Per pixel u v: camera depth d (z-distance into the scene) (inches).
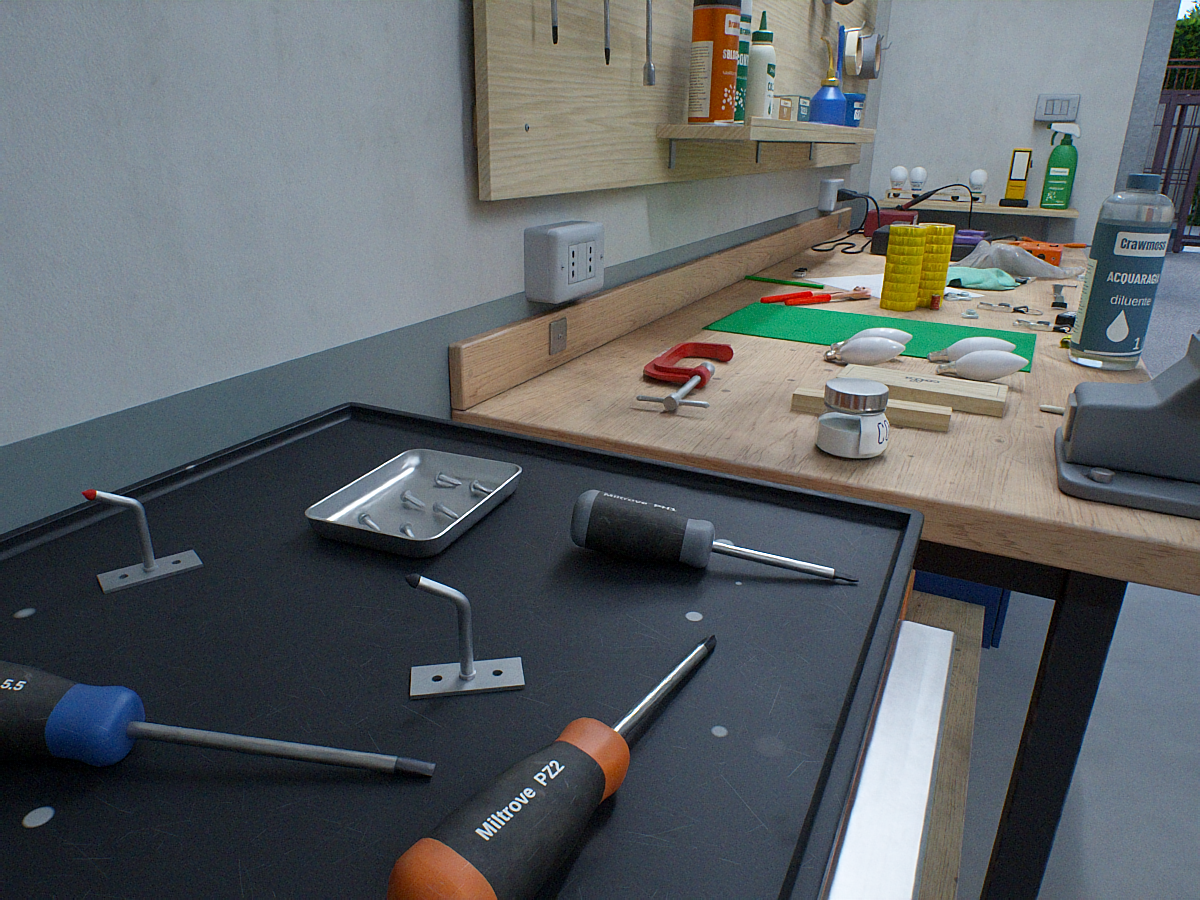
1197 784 63.01
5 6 16.99
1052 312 56.50
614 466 23.04
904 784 14.05
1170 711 71.27
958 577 29.34
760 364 41.73
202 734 11.88
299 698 13.47
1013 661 77.99
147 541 16.87
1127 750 66.57
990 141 112.02
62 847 10.53
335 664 14.36
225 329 23.45
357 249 27.70
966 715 58.58
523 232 36.97
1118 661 78.20
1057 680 28.44
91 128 19.06
